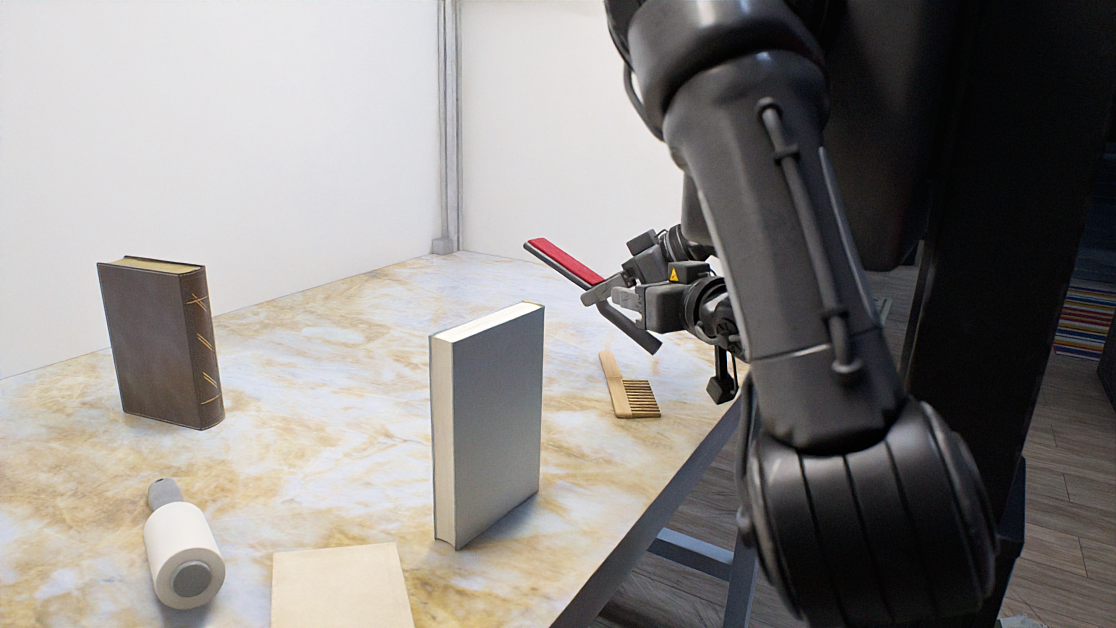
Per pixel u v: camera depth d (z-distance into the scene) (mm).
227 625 539
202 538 548
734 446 2484
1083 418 2755
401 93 1531
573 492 735
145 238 1100
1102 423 2714
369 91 1449
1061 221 457
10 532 637
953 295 507
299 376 1000
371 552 606
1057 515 2100
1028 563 1879
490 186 1676
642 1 376
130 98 1037
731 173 328
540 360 684
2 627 525
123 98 1028
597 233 1553
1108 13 416
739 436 344
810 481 283
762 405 315
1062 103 441
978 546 257
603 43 1428
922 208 532
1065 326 3875
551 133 1549
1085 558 1899
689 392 983
